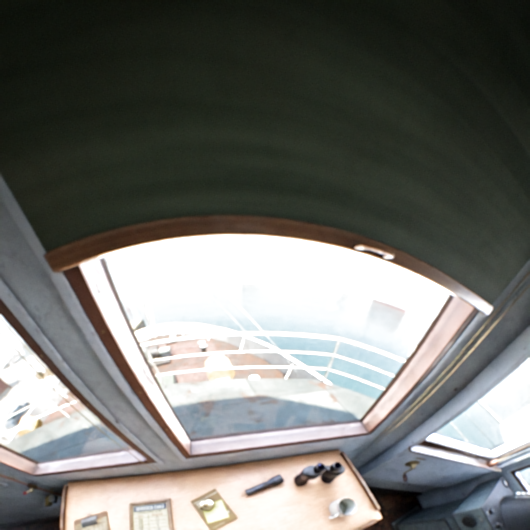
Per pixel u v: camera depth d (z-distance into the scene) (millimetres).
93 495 656
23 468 487
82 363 221
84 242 58
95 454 619
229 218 73
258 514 646
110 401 325
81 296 121
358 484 714
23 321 107
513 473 543
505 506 465
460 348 275
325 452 815
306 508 658
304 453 806
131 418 394
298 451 771
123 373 267
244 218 74
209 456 655
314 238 96
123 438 454
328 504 665
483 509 504
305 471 611
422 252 89
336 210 64
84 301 129
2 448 389
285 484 721
